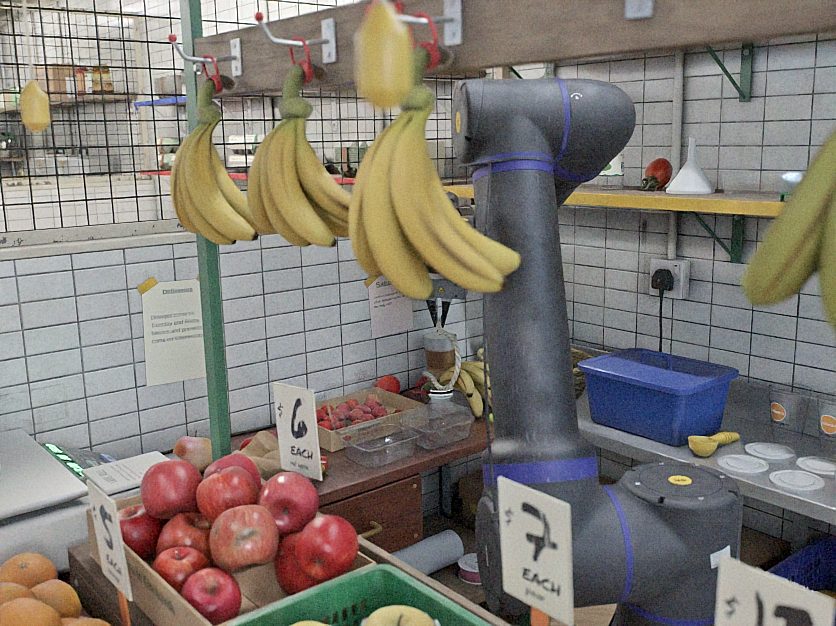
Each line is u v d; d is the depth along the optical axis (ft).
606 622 4.392
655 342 6.704
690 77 6.137
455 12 2.470
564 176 4.418
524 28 2.289
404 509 5.409
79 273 5.257
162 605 3.147
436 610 2.918
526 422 3.707
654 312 6.671
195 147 3.361
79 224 13.200
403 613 2.778
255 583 3.487
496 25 2.366
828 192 1.443
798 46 5.505
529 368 3.731
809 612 1.929
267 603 3.334
